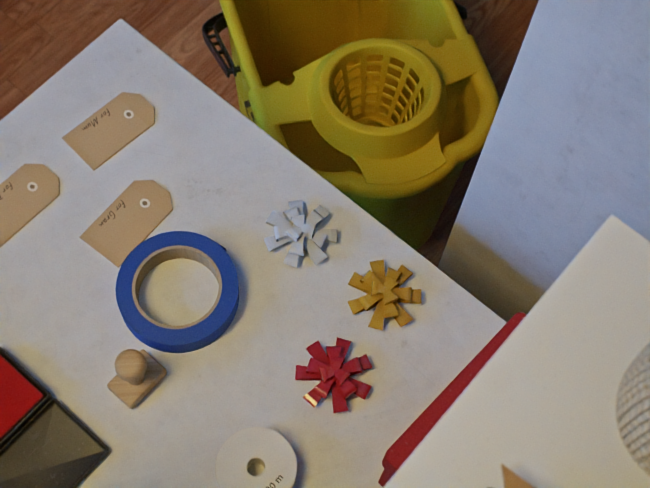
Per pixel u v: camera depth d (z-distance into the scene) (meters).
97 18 1.970
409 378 0.942
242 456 0.883
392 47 1.423
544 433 0.494
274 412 0.924
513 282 1.066
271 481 0.875
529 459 0.488
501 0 2.026
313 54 1.871
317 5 1.759
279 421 0.921
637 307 0.521
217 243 0.960
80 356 0.937
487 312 0.970
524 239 0.982
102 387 0.926
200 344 0.934
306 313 0.962
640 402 0.454
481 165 0.936
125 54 1.067
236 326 0.954
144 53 1.068
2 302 0.954
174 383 0.931
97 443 0.903
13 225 0.983
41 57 1.930
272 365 0.941
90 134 1.025
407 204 1.513
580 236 0.907
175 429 0.914
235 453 0.883
